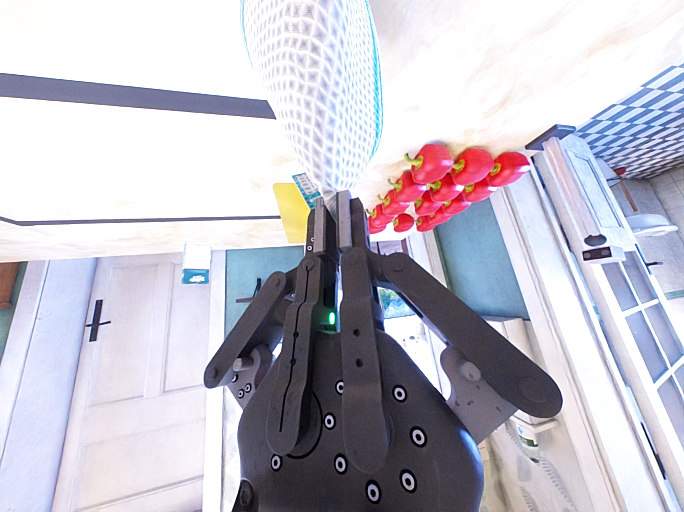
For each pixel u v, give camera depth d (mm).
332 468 55
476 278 1243
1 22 182
